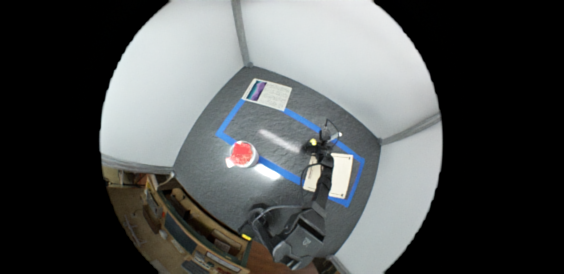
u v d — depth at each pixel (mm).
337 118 633
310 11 190
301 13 220
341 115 641
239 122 615
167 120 385
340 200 500
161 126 356
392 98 281
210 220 1015
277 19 298
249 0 184
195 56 333
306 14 215
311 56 453
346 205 488
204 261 404
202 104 604
